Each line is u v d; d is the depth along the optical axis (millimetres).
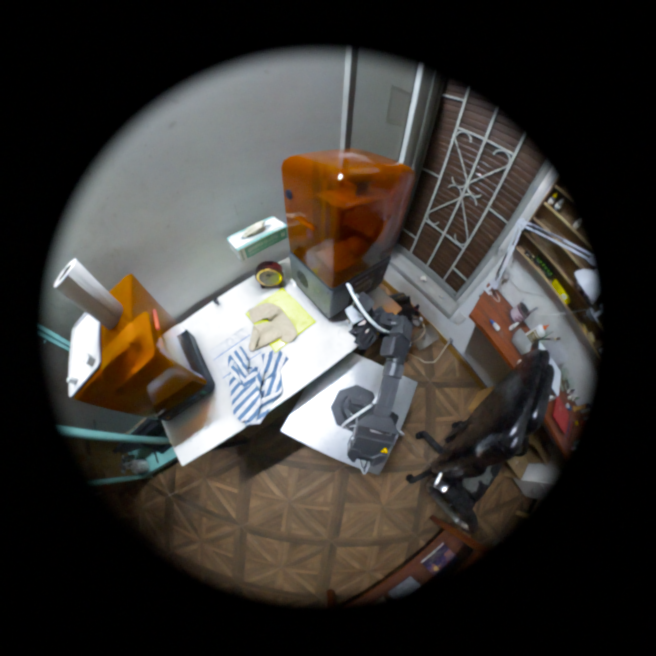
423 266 1569
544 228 426
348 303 827
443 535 636
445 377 1451
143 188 347
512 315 778
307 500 1015
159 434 1015
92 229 286
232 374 724
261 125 431
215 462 1105
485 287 898
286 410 1214
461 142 638
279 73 270
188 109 244
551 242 450
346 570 677
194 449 575
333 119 533
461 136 608
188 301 838
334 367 911
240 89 272
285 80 303
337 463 1159
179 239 593
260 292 928
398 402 831
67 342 341
